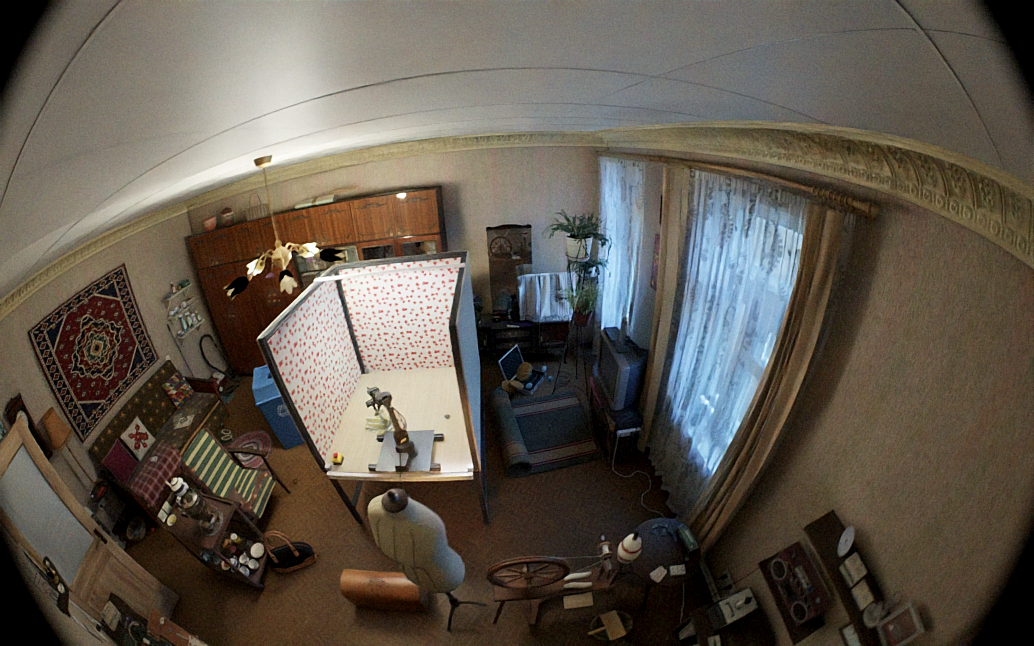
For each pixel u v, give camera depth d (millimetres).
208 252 3257
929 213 472
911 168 468
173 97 242
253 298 3604
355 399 2730
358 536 2257
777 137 1042
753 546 1347
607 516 2437
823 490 948
